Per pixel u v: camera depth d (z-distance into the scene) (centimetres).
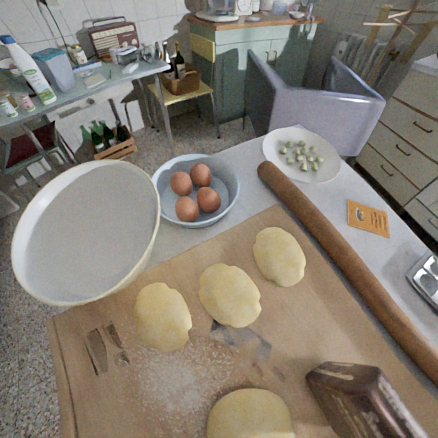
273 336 29.7
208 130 188.6
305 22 134.2
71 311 31.1
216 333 30.2
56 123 144.3
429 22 105.1
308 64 203.5
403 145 114.1
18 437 79.6
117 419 23.5
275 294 33.0
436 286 32.8
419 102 96.7
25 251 28.4
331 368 23.0
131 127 186.9
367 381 15.9
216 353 28.6
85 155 176.8
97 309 31.6
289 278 33.4
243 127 184.6
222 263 35.3
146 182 33.6
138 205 38.8
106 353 28.1
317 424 23.0
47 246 33.1
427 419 23.1
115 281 33.6
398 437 13.8
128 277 25.0
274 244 36.2
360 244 39.2
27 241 29.5
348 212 43.0
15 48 69.9
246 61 133.9
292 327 30.3
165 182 45.6
